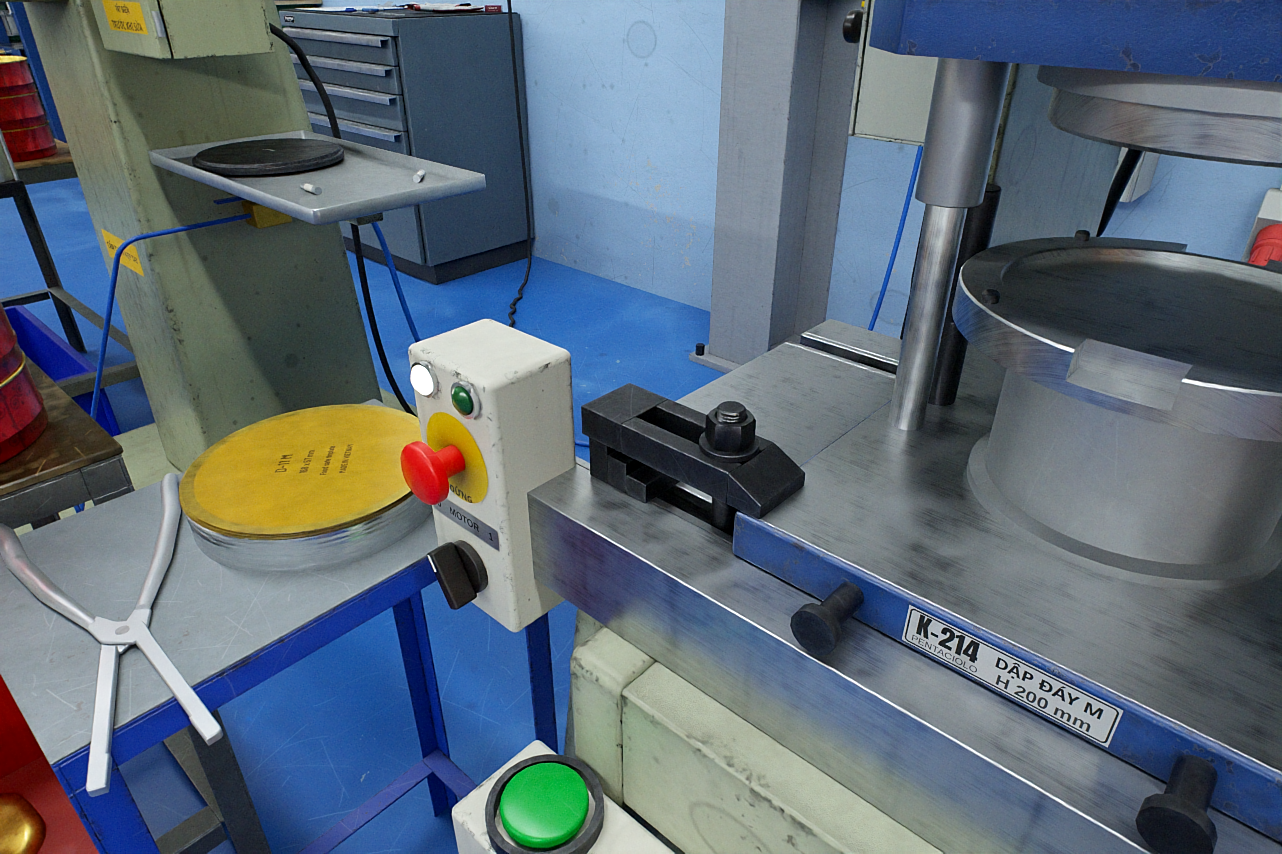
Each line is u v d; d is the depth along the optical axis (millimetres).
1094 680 331
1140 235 1744
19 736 1100
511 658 1318
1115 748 331
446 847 1035
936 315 471
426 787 1110
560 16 2615
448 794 1067
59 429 663
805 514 430
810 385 630
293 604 527
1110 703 325
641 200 2674
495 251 3005
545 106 2812
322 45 2690
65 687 465
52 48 1237
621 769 492
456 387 460
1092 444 376
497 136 2815
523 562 520
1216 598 374
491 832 472
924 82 650
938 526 421
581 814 478
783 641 391
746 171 2004
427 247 2756
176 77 1220
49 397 712
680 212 2582
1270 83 273
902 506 437
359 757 1152
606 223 2824
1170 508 369
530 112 2874
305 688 1261
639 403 496
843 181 2163
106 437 653
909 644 385
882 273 2187
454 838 1046
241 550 545
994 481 440
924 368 488
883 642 390
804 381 636
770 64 1853
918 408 501
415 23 2454
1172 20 274
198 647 493
